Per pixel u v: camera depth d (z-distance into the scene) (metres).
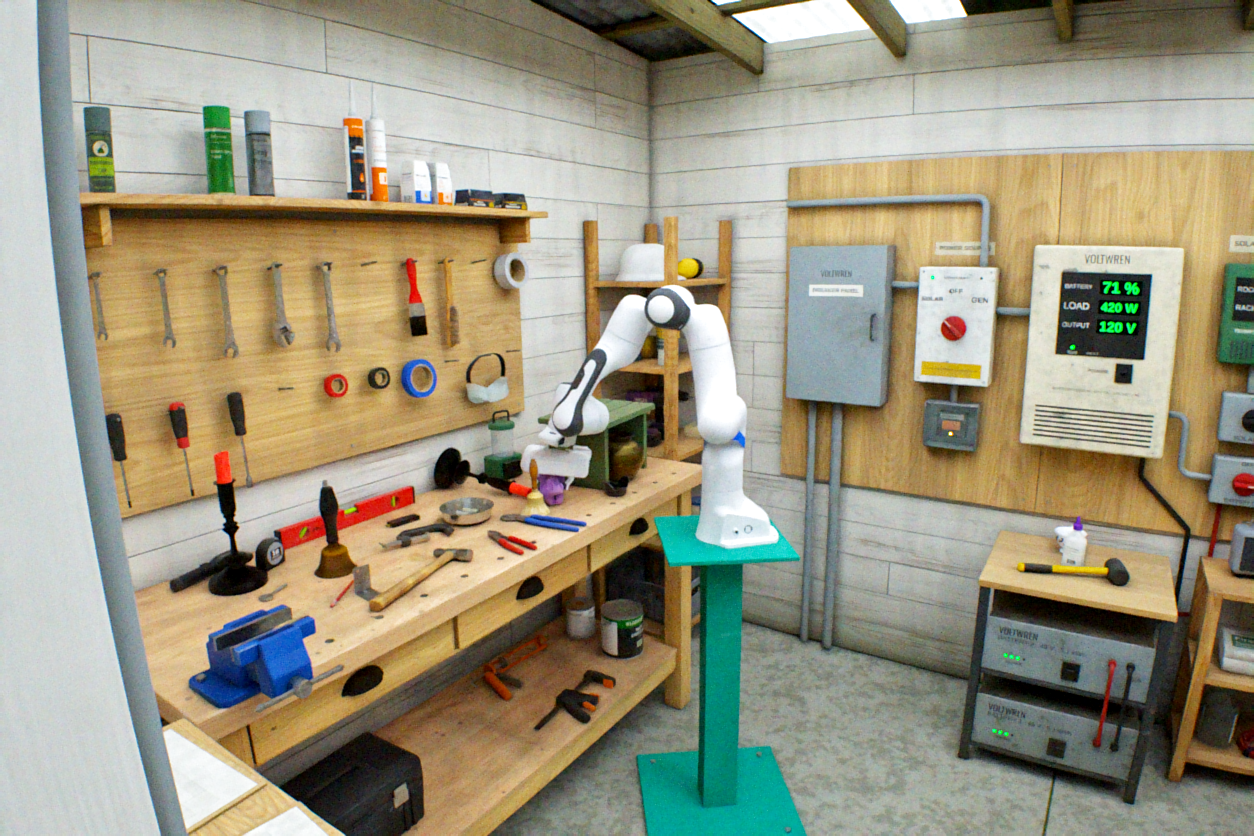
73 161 0.181
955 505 2.736
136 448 1.569
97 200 1.329
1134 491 2.369
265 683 1.154
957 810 2.116
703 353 1.910
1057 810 2.077
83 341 0.188
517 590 1.862
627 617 2.540
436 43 2.172
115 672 0.145
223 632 1.178
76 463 0.136
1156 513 2.340
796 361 2.843
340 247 1.957
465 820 1.809
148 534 1.626
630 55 3.000
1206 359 2.188
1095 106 2.256
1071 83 2.282
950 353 2.543
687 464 2.583
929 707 2.646
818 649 3.081
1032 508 2.565
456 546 1.874
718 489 1.969
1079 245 2.344
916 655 2.915
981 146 2.475
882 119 2.642
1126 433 2.223
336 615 1.510
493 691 2.383
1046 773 2.245
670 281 2.677
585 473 2.205
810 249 2.737
